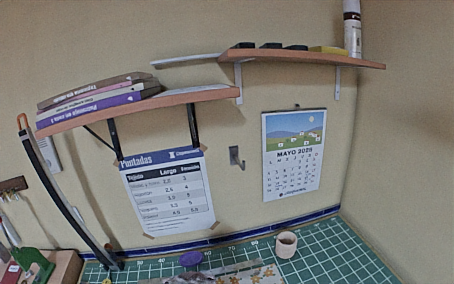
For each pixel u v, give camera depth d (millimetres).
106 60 412
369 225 732
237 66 536
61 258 524
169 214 683
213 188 692
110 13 352
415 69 412
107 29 372
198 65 507
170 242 741
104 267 584
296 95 632
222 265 680
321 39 565
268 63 560
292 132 681
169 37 446
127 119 506
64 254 548
